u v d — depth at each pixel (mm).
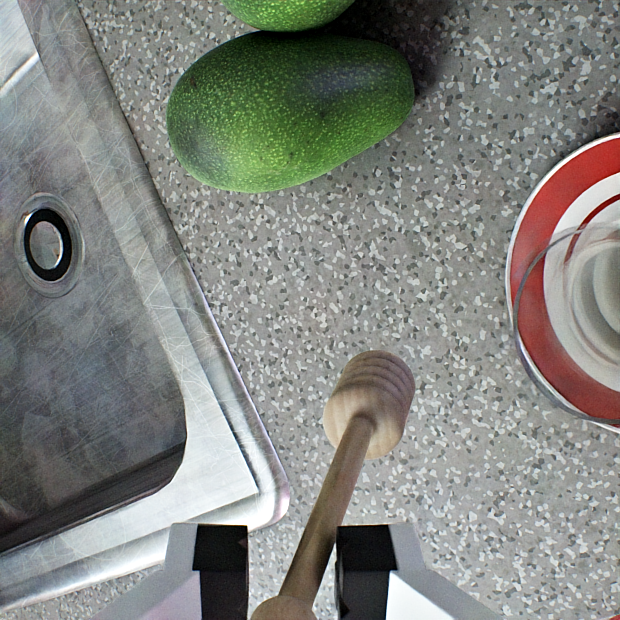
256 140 324
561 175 318
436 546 389
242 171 334
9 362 787
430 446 382
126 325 700
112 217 455
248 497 437
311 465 417
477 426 369
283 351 415
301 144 328
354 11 367
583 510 350
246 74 320
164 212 438
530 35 329
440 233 364
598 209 319
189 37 414
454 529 383
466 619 135
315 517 172
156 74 428
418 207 367
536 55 330
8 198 752
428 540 390
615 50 313
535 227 328
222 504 448
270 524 436
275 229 406
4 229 761
